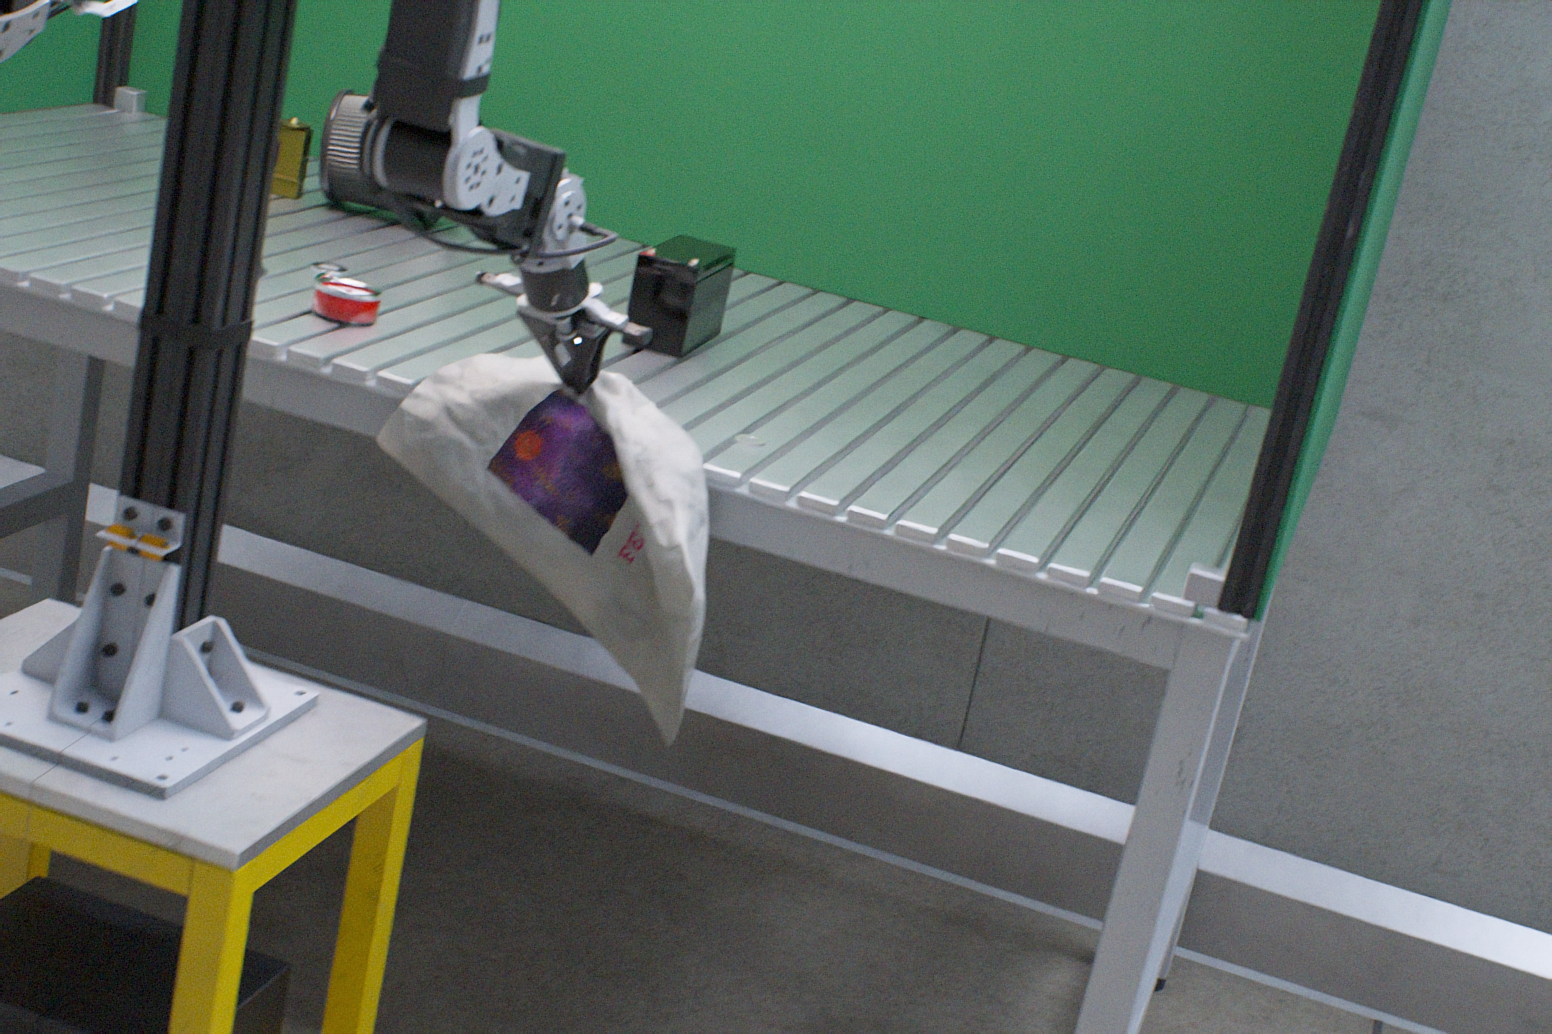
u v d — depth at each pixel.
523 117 2.949
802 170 2.866
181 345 1.821
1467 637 2.891
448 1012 2.528
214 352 1.822
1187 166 2.738
